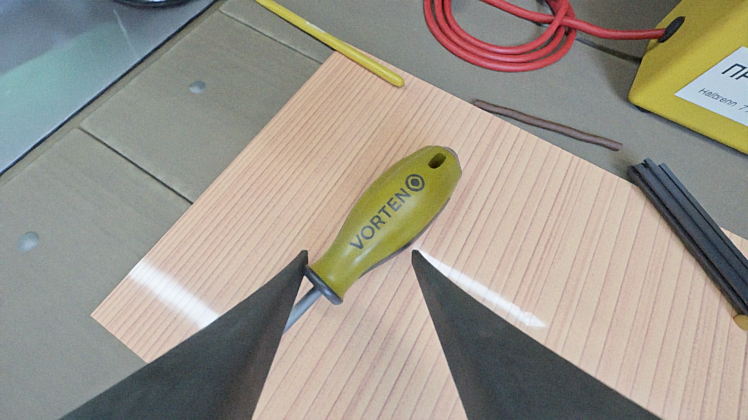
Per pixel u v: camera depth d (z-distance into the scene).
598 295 0.153
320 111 0.190
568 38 0.217
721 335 0.147
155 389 0.058
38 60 0.230
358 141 0.183
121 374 0.138
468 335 0.077
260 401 0.133
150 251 0.156
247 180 0.172
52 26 0.244
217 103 0.195
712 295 0.154
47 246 0.159
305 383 0.136
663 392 0.137
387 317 0.147
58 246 0.159
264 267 0.154
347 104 0.193
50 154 0.179
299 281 0.127
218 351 0.069
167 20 0.249
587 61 0.216
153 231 0.163
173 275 0.151
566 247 0.161
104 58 0.233
